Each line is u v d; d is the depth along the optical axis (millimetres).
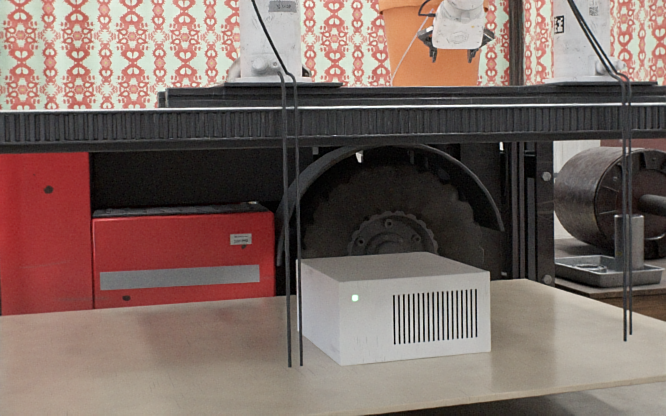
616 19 2240
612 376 1617
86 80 2357
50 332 2067
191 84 2443
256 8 1256
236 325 2105
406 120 1379
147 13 2395
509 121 1426
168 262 2576
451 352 1786
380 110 1364
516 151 2669
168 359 1799
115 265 2546
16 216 2486
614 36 2257
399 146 2833
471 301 1794
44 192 2499
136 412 1459
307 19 2527
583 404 2225
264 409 1463
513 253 2669
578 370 1661
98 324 2145
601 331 1973
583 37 1543
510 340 1905
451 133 1397
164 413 1451
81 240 2524
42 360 1810
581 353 1785
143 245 2560
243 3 1400
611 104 1511
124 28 2384
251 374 1676
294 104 1298
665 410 2166
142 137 1268
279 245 2629
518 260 2684
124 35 2385
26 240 2494
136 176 2748
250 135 1312
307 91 1373
